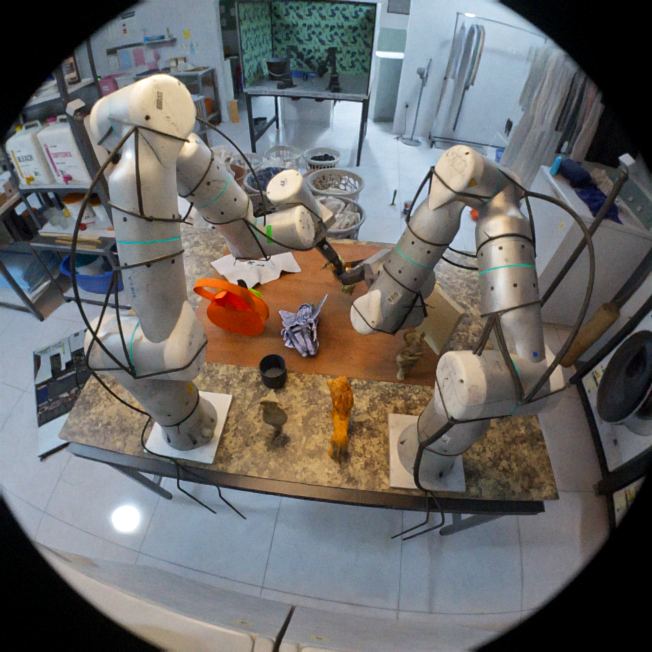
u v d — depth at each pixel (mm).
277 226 730
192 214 1918
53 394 1820
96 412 882
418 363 1027
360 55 3984
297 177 743
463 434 580
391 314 775
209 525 1436
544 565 1302
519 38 3527
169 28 4108
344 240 1459
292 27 3841
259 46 3652
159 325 517
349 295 1224
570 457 1659
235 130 4854
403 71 4217
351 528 1450
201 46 4301
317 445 849
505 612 1178
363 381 980
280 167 2746
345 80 3879
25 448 1596
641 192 1679
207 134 3571
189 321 550
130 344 528
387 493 774
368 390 960
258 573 1314
